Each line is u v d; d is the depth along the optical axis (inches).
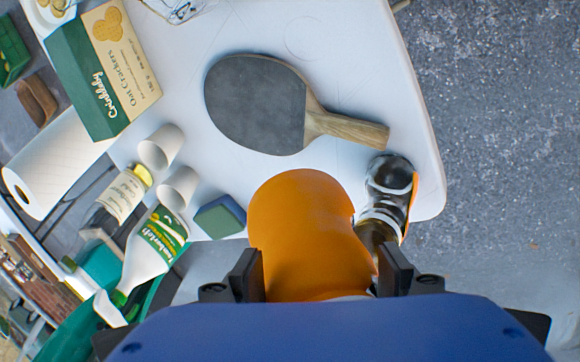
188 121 21.66
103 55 16.29
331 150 19.84
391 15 14.79
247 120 19.70
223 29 16.76
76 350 28.39
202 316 3.37
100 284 78.51
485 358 2.19
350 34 15.14
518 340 2.39
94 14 15.26
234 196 24.93
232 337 2.84
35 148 17.41
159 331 3.01
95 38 15.62
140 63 18.83
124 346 2.72
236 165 22.89
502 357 2.17
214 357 2.49
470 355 2.26
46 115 74.02
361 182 20.65
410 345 2.51
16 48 58.58
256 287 5.83
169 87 20.29
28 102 70.09
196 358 2.48
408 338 2.64
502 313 2.96
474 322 2.81
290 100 17.84
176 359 2.47
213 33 17.07
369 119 17.81
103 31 16.04
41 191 17.18
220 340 2.79
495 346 2.34
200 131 21.91
